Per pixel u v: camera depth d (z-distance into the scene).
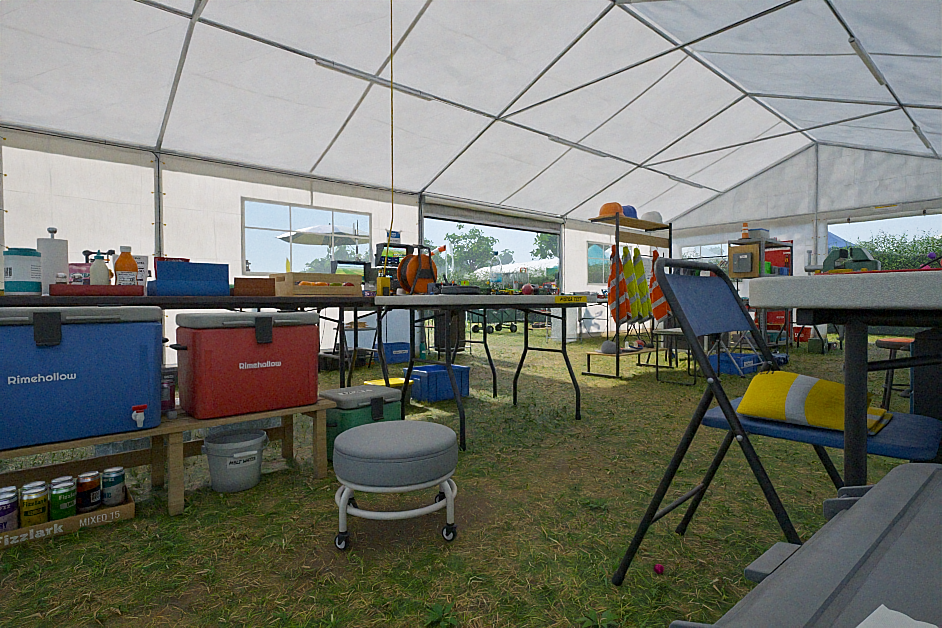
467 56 4.584
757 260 6.707
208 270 2.229
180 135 4.637
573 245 8.842
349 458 1.401
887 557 0.265
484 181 6.839
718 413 1.120
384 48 4.260
